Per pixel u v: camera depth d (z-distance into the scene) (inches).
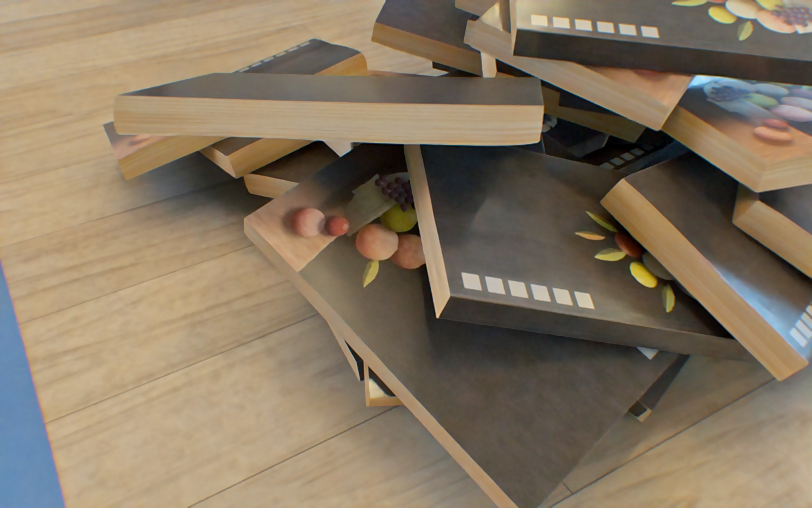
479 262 11.61
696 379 15.05
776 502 12.87
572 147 18.96
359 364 13.98
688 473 13.35
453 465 13.56
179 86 13.40
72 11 32.19
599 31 13.71
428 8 21.72
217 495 13.24
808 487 13.08
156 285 17.79
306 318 16.73
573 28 13.70
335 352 15.86
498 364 12.30
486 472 11.38
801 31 14.25
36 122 24.39
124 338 16.41
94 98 25.68
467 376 12.12
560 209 13.45
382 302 12.59
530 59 14.54
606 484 13.20
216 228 19.56
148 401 14.98
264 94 12.42
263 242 13.12
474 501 12.99
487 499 13.01
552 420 11.92
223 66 27.56
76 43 29.46
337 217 13.33
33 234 19.55
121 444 14.18
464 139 11.40
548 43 13.73
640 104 13.85
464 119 11.29
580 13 14.01
